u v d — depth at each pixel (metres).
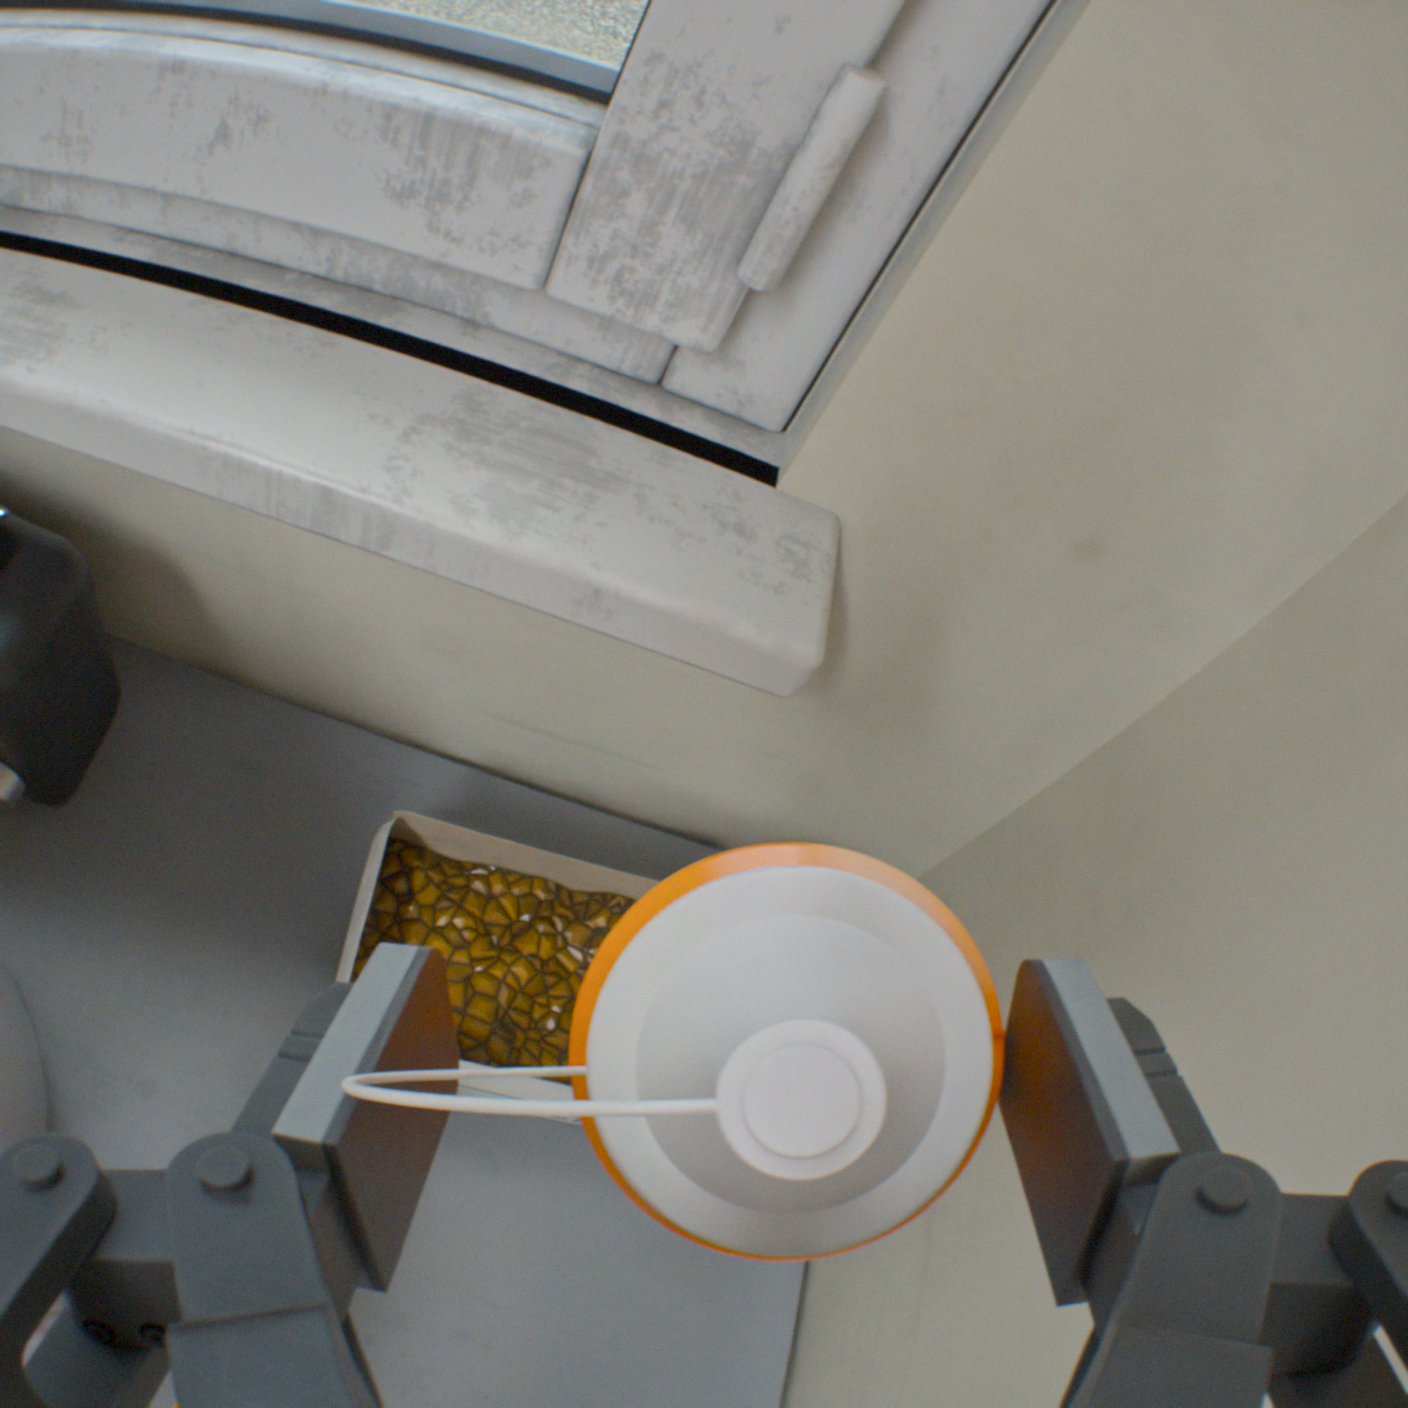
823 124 0.233
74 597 0.358
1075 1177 0.082
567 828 0.548
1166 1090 0.087
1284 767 0.323
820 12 0.210
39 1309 0.051
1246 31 0.177
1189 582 0.353
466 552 0.306
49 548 0.349
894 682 0.439
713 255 0.284
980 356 0.292
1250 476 0.304
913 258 0.276
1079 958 0.106
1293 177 0.210
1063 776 0.475
